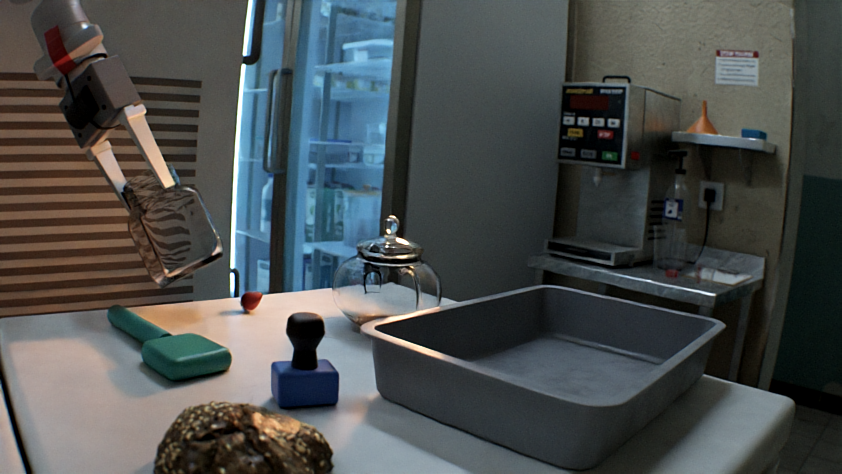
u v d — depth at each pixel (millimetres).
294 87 1927
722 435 455
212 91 964
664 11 1880
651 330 648
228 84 981
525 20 1829
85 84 628
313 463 367
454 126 1692
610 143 1649
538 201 1992
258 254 2560
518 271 1975
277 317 730
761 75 1650
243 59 1013
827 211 2554
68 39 583
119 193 692
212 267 1014
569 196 2217
